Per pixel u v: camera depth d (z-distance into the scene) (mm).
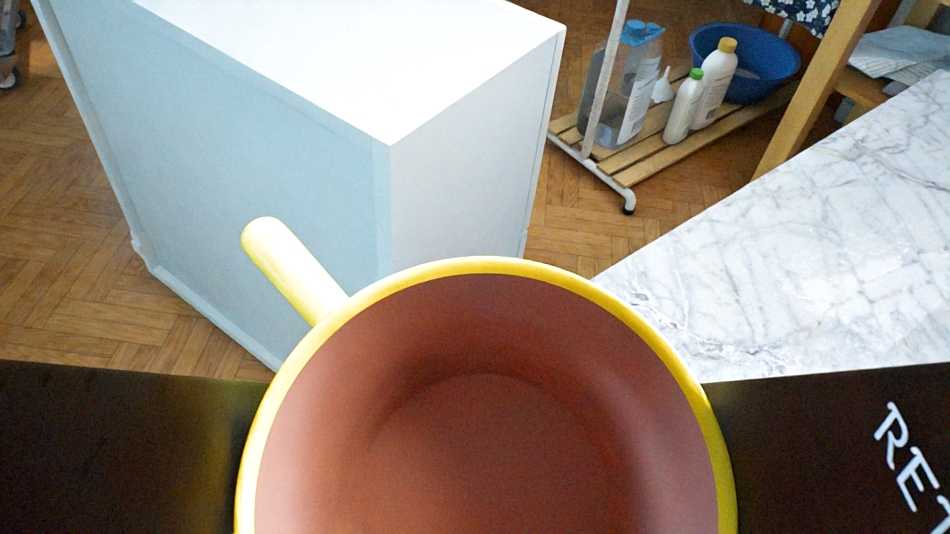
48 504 66
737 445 113
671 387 125
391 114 706
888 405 70
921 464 65
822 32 1760
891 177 746
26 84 1955
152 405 87
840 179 736
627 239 1692
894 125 819
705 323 581
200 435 102
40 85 1957
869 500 74
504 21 863
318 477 152
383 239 781
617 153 1825
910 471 67
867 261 650
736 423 113
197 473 101
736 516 112
